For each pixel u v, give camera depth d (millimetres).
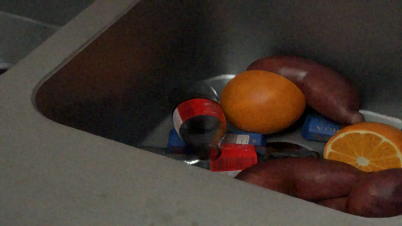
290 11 972
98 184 645
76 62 785
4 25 1183
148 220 617
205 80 1087
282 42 1015
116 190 640
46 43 787
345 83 962
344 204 827
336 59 999
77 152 673
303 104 967
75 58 780
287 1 962
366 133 889
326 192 875
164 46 947
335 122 996
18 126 696
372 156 894
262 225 614
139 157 669
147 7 871
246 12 1003
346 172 874
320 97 956
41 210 624
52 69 757
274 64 984
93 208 626
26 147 677
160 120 1021
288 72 977
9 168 658
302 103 964
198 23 1004
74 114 821
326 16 954
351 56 985
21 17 1196
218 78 1092
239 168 909
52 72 756
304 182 869
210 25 1021
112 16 823
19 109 713
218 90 1074
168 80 995
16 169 657
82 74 804
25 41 1153
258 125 954
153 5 881
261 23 1006
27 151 673
